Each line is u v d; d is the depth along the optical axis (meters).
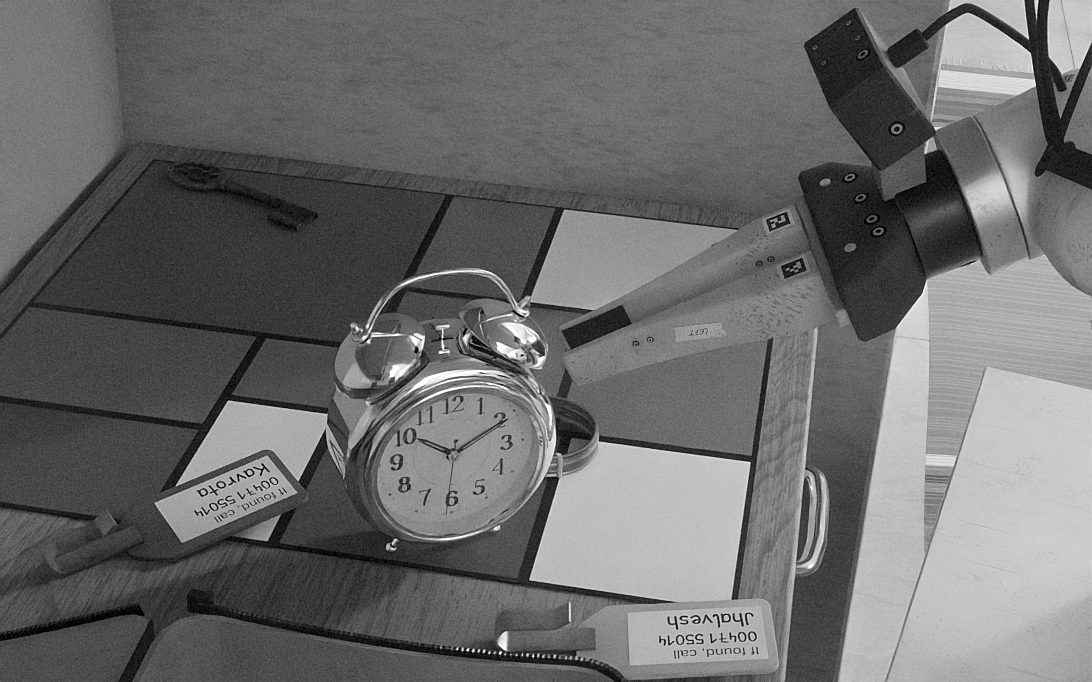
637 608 0.911
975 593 0.997
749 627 0.892
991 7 3.743
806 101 1.273
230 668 0.793
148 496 0.988
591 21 1.272
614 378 1.111
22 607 0.905
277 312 1.165
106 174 1.368
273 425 1.052
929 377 2.466
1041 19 0.737
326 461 1.023
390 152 1.357
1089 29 3.653
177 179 1.311
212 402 1.071
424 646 0.762
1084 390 1.185
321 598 0.920
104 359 1.108
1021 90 3.352
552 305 1.186
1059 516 1.063
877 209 0.855
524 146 1.333
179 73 1.356
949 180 0.841
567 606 0.886
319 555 0.950
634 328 0.878
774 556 0.964
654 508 0.996
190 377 1.094
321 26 1.313
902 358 2.508
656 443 1.051
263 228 1.265
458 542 0.963
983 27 3.640
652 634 0.893
